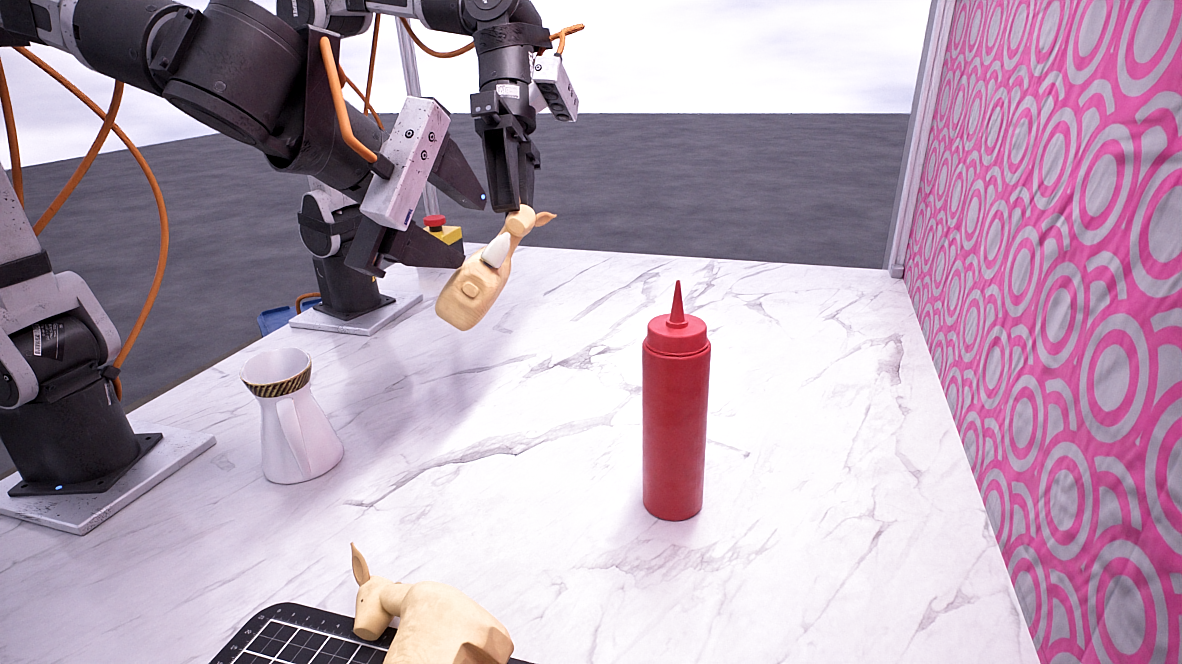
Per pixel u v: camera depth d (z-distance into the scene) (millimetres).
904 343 793
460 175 531
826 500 535
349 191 450
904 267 993
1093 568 343
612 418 661
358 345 844
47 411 536
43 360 520
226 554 503
